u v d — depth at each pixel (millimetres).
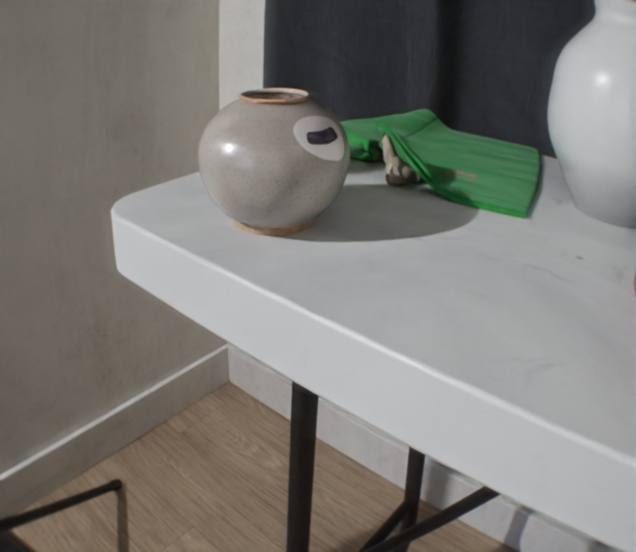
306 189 354
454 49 756
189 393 1387
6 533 920
